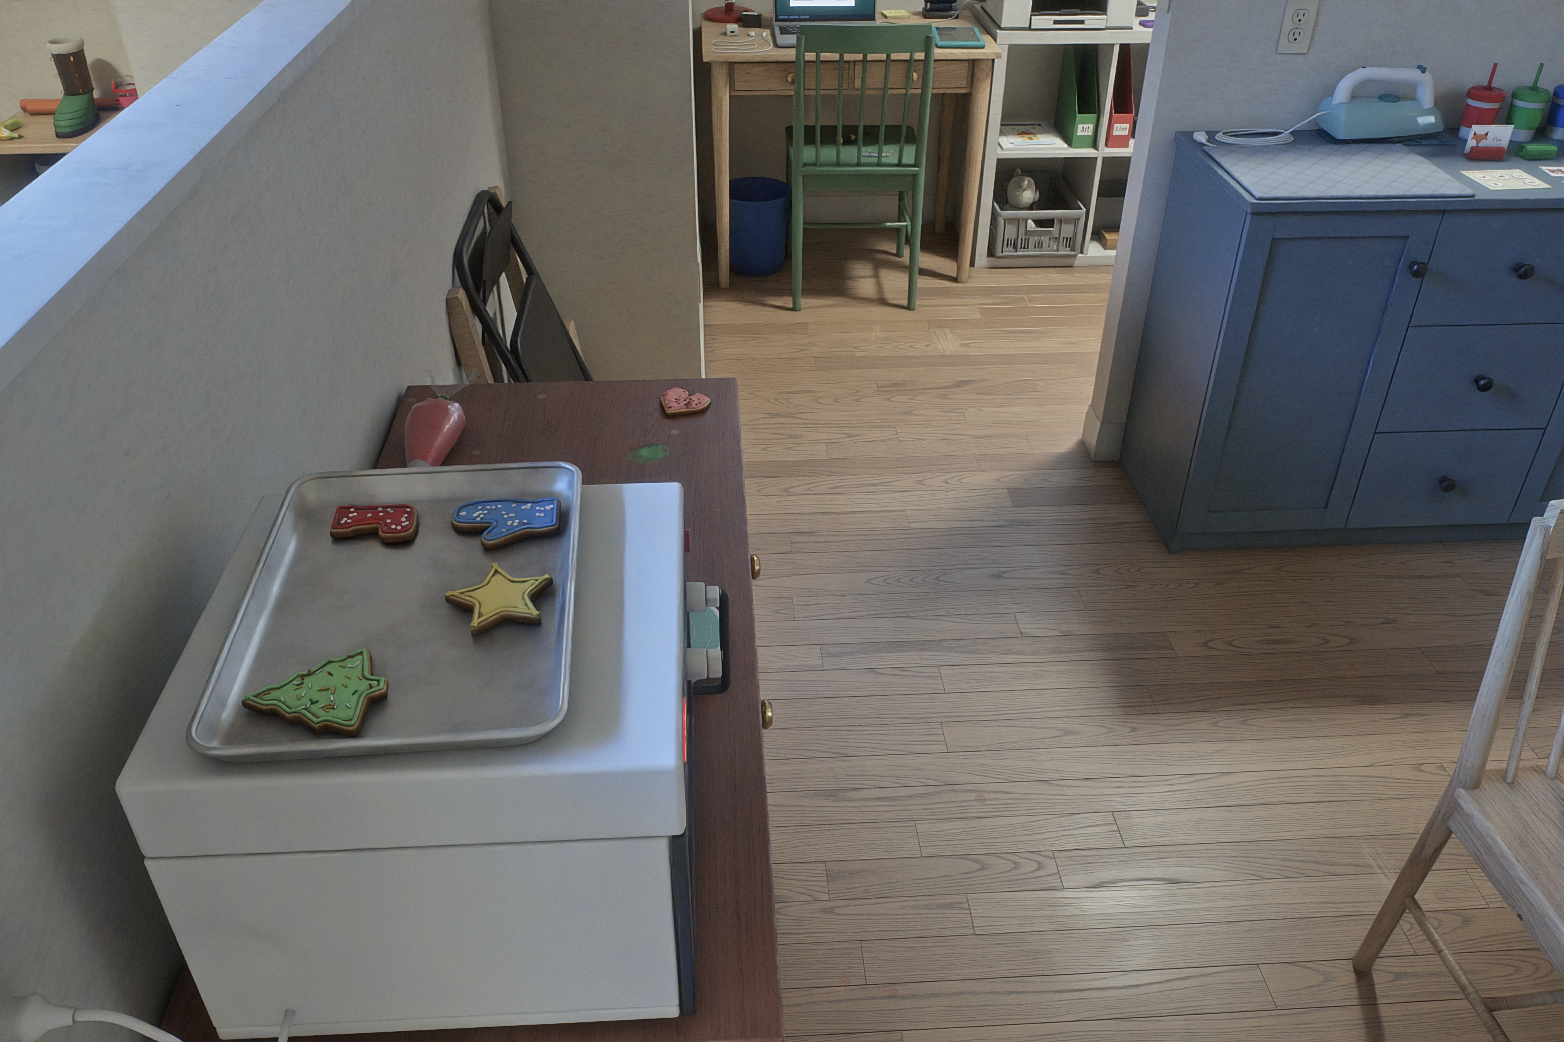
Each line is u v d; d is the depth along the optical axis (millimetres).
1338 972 1975
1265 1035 1883
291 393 1337
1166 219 2864
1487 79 2755
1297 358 2622
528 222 2960
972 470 3212
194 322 1088
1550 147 2615
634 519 1026
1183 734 2418
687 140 2873
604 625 912
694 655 925
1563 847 1602
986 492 3127
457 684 857
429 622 912
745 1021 961
